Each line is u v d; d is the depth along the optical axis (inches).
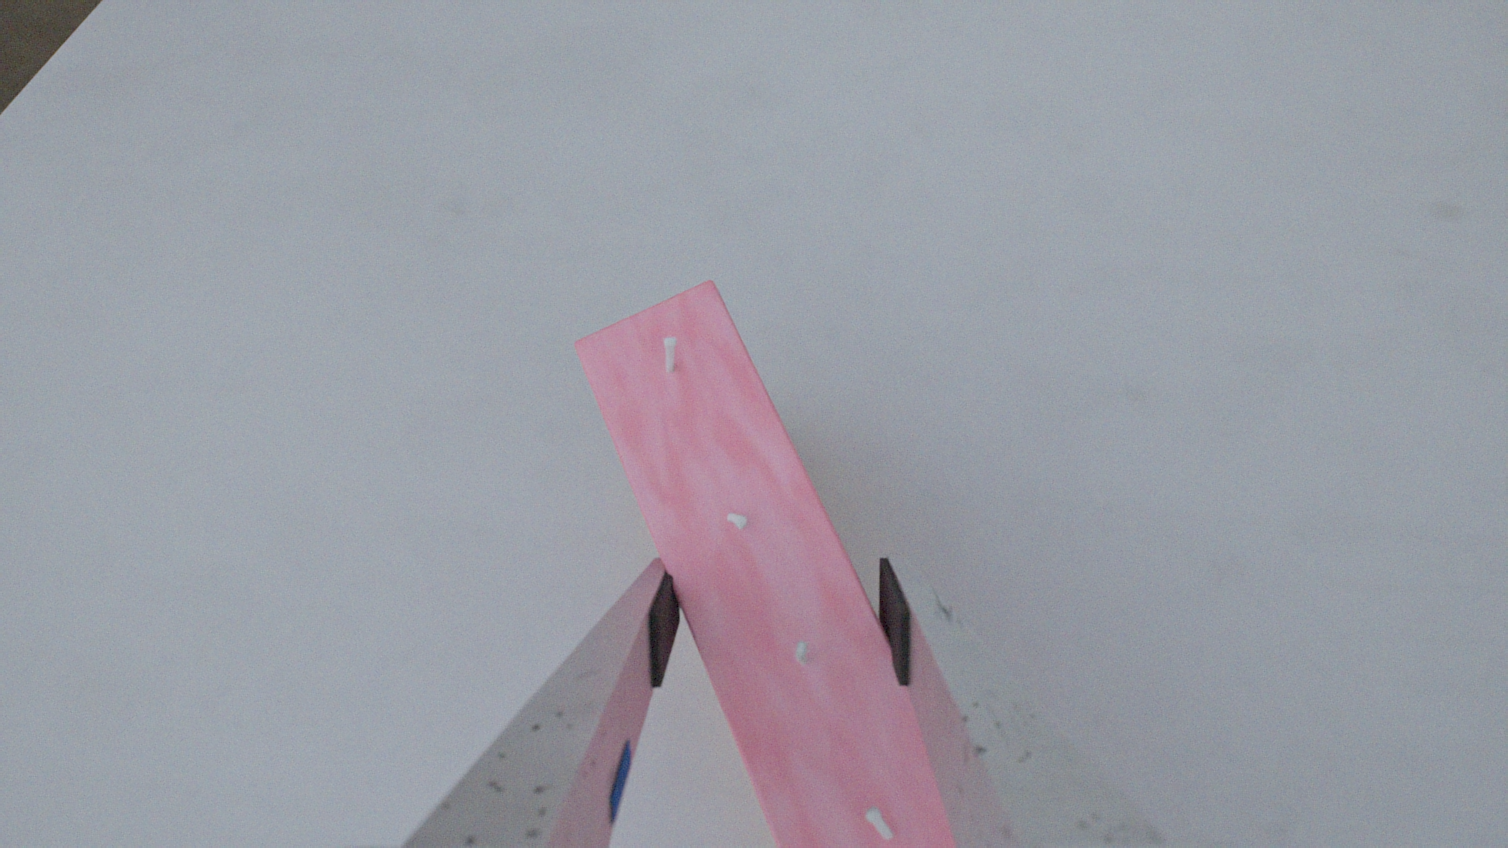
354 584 12.00
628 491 12.13
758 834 10.49
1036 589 11.21
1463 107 13.13
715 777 10.75
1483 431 11.43
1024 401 12.10
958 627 5.67
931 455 11.95
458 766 11.05
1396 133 13.07
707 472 7.24
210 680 11.70
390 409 12.88
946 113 13.88
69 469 12.98
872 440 12.09
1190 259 12.64
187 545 12.40
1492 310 11.99
